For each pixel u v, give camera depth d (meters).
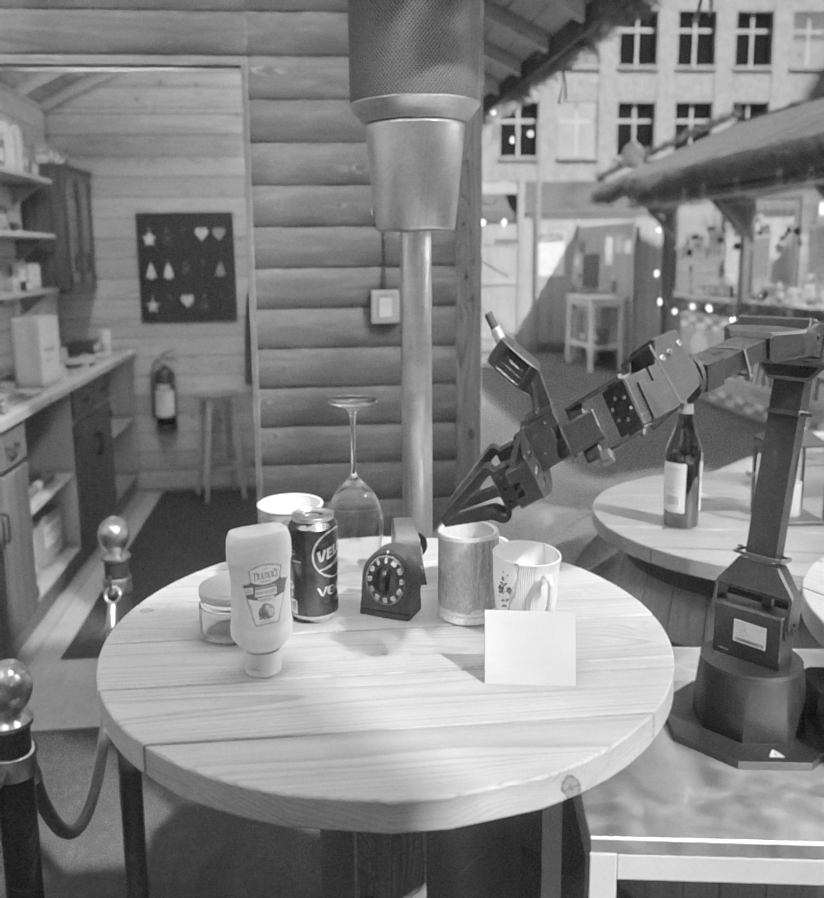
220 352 6.430
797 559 1.598
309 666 1.035
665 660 1.038
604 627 1.127
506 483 0.885
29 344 4.488
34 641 3.991
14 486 3.767
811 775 1.037
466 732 0.894
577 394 10.682
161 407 6.290
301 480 3.146
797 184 7.106
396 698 0.961
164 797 2.825
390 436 3.151
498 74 5.095
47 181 5.330
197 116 6.146
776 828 0.943
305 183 2.986
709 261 11.001
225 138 6.188
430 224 1.641
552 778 0.827
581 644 1.081
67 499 4.819
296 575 1.134
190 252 6.280
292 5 2.885
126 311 6.318
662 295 11.005
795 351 1.017
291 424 3.116
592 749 0.863
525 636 0.992
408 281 1.703
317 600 1.134
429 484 1.779
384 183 1.639
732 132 9.920
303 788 0.807
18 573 3.788
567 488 6.446
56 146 6.090
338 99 2.953
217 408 6.496
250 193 2.962
